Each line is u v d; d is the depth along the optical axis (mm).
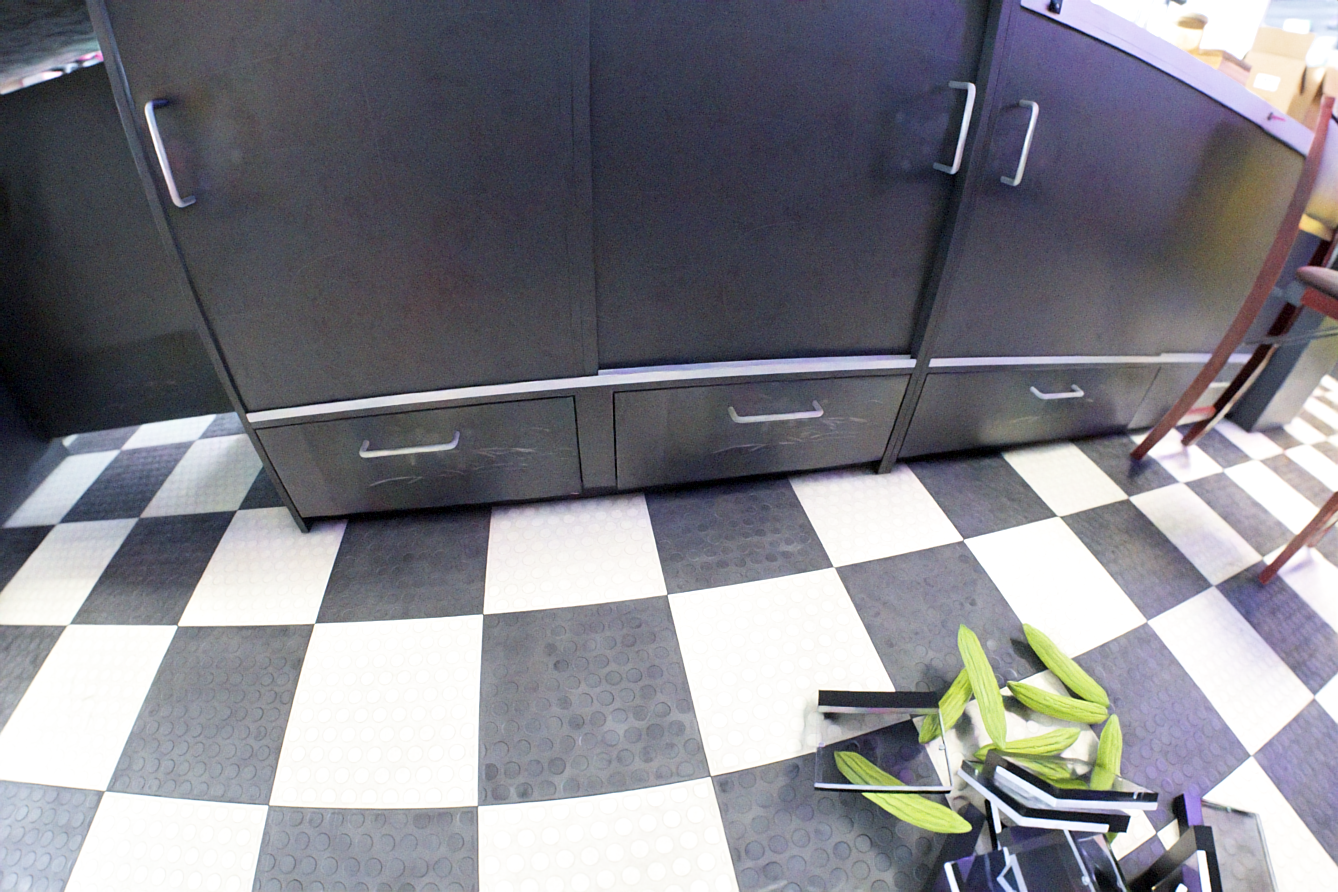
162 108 408
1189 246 825
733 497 994
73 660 565
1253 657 631
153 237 758
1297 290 666
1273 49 649
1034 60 563
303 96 457
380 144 518
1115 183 708
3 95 495
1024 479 1056
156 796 448
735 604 797
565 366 768
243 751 528
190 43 377
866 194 692
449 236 612
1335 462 1163
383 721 602
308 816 482
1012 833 405
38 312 747
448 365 726
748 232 704
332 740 568
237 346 623
